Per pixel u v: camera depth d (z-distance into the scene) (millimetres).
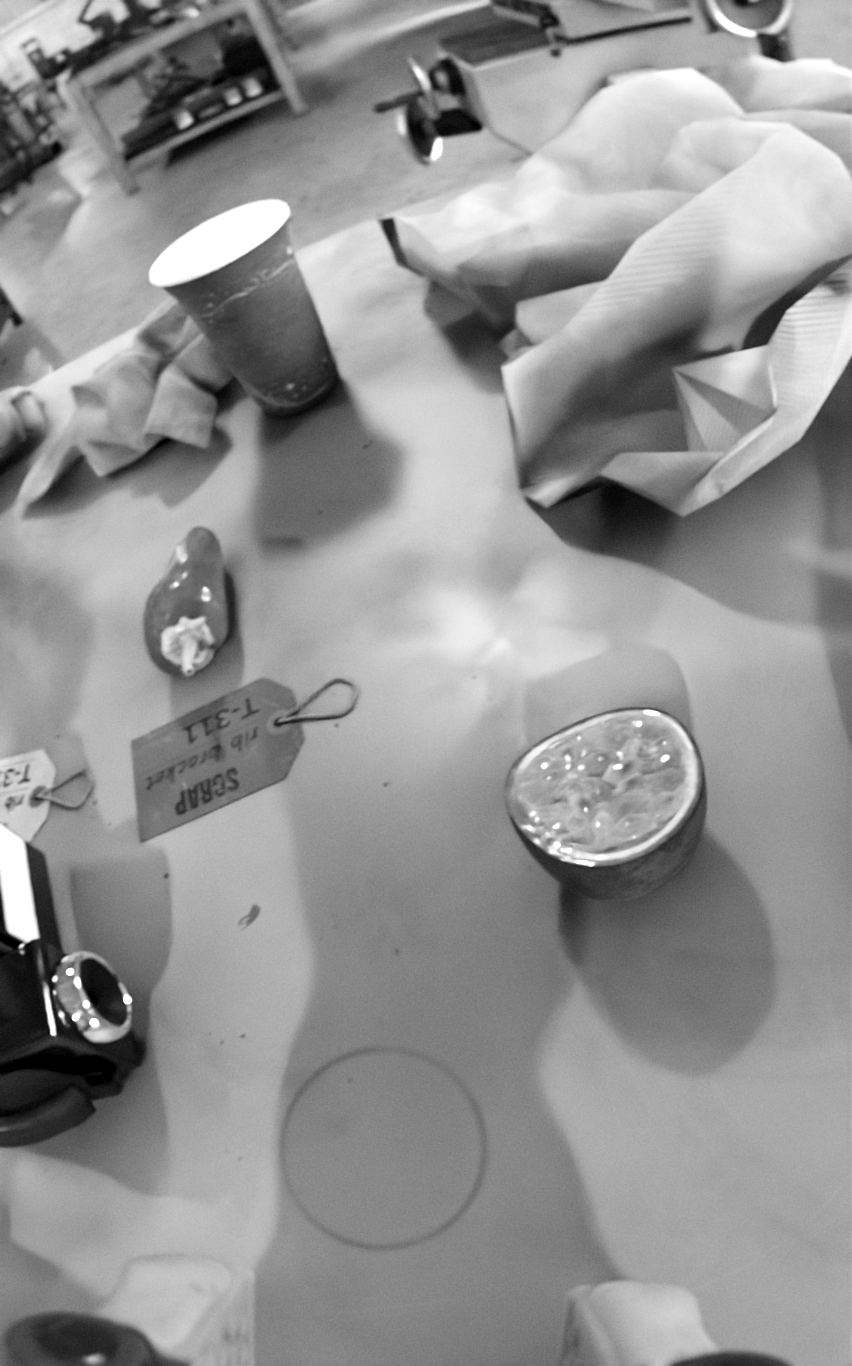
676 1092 207
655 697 281
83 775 348
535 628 314
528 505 352
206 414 444
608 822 217
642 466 293
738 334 331
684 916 236
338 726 318
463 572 342
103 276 3076
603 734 242
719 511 317
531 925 251
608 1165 201
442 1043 237
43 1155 250
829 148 340
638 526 326
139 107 6622
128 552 430
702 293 301
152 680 367
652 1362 51
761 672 272
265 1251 212
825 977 210
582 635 305
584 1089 216
